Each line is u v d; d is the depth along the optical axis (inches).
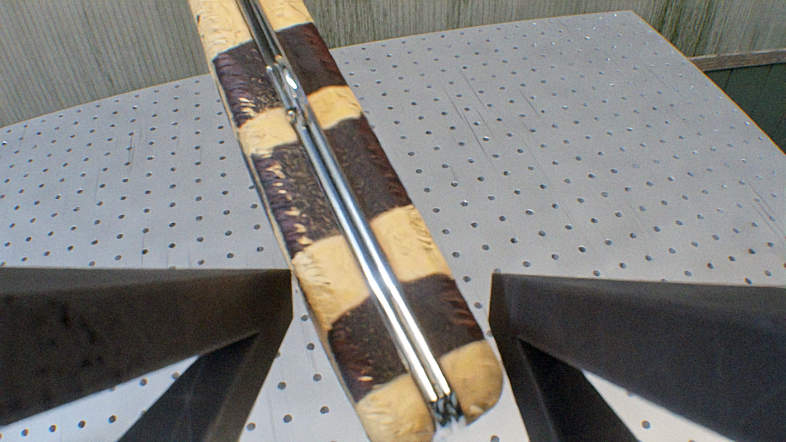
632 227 18.06
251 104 3.82
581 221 18.32
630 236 18.04
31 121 23.66
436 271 3.38
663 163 20.16
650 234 17.83
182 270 2.91
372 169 3.65
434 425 3.13
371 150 3.69
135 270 2.60
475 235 18.06
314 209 3.52
